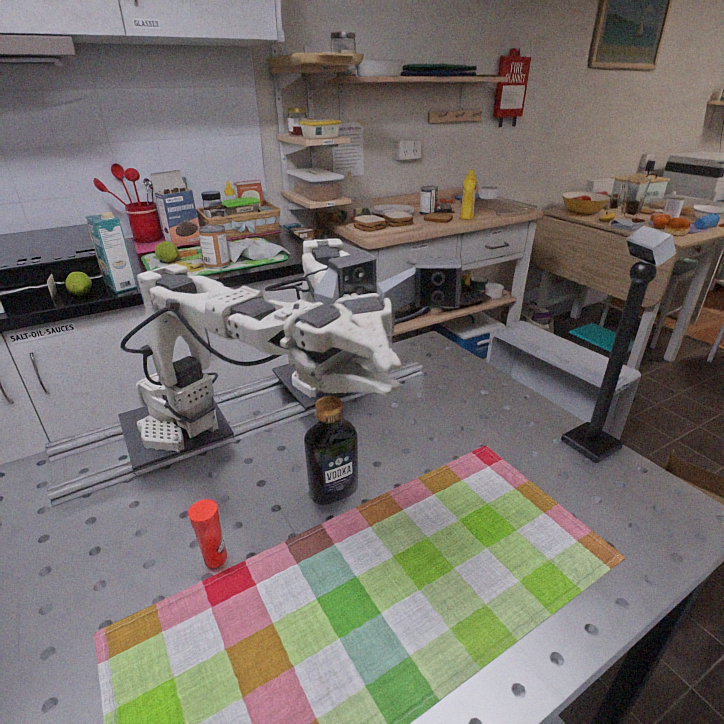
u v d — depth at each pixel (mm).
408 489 608
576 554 522
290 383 781
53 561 519
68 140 1489
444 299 439
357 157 2004
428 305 445
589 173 2767
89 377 1286
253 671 419
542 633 447
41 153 1469
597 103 2556
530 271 2885
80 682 412
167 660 428
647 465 644
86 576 503
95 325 1235
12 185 1468
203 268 1384
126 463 629
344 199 1755
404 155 2076
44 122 1440
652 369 2591
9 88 1366
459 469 639
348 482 583
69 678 415
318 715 389
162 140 1618
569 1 2187
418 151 2102
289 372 811
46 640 444
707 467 1925
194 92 1603
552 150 2542
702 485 1489
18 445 1270
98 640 443
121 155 1577
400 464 650
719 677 1239
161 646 438
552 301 2955
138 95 1528
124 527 560
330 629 452
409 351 925
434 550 528
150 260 1453
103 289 1262
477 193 2391
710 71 2911
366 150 2013
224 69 1617
